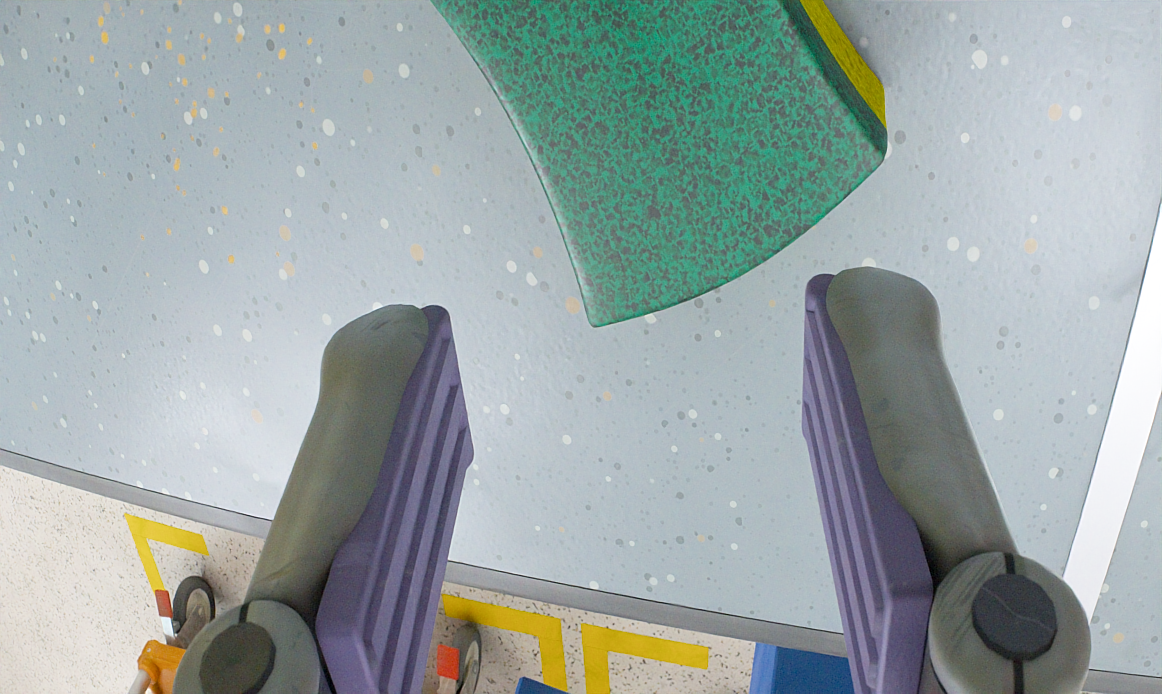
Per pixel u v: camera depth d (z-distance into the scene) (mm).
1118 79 174
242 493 289
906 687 70
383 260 232
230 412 271
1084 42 173
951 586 64
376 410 81
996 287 204
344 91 210
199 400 272
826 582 257
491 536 274
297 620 65
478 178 215
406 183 220
